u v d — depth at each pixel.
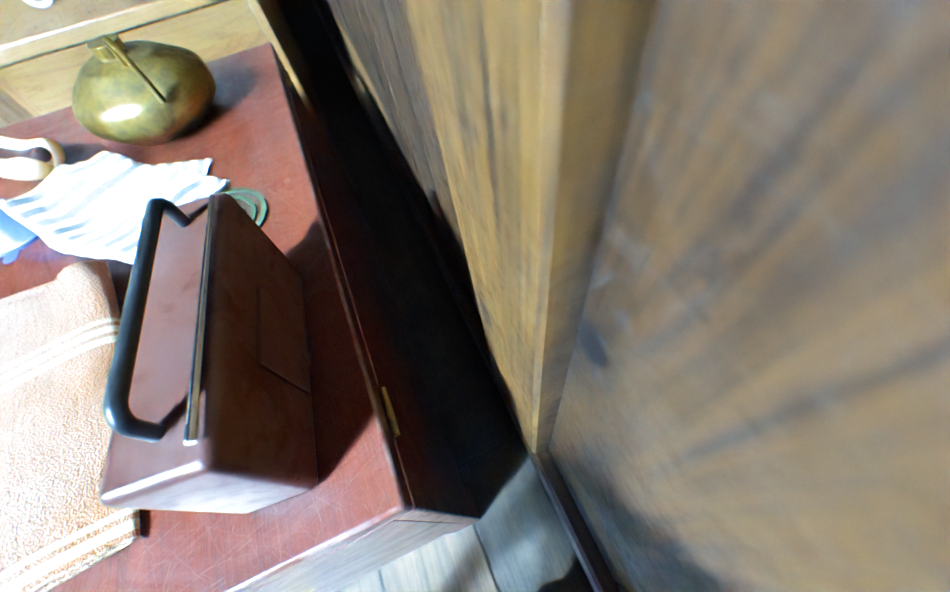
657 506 0.215
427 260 1.134
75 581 0.300
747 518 0.133
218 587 0.288
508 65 0.108
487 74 0.126
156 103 0.543
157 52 0.559
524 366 0.301
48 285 0.457
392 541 0.437
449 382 0.934
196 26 0.804
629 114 0.109
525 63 0.098
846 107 0.059
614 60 0.093
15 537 0.301
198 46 0.830
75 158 0.604
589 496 0.402
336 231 0.542
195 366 0.229
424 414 0.621
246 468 0.235
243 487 0.249
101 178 0.535
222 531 0.307
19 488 0.321
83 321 0.406
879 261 0.063
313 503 0.311
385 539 0.398
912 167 0.054
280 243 0.463
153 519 0.317
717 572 0.175
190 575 0.294
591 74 0.094
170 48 0.582
